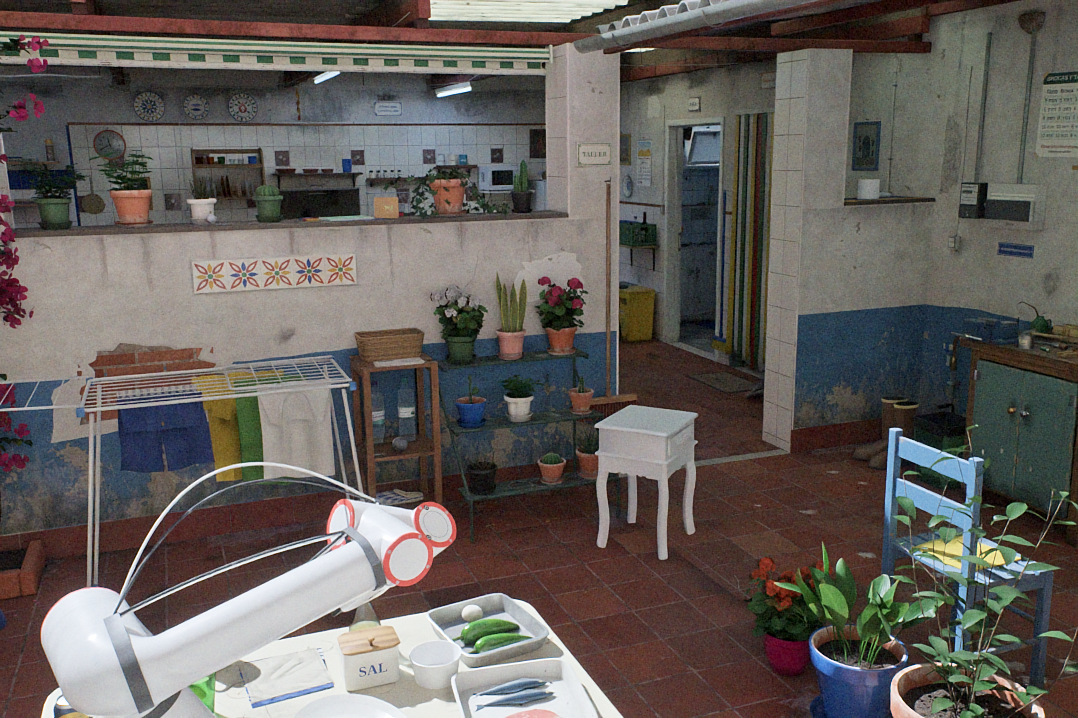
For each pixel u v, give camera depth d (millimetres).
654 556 4471
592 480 4839
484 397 5159
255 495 4824
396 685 2114
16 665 3626
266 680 2135
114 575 4368
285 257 4643
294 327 4734
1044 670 3340
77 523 4555
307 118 9955
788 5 3278
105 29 4315
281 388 4014
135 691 1218
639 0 5735
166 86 9442
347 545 1400
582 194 5137
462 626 2360
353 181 10231
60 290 4342
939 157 5890
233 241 4559
